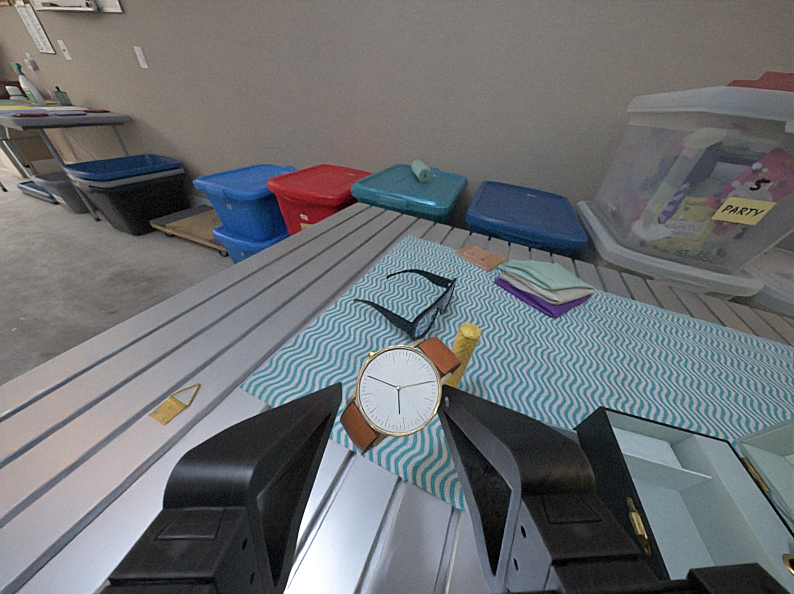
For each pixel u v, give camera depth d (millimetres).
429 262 597
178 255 1841
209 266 1777
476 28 1106
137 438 257
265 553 65
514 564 63
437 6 1109
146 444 254
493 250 686
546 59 1084
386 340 396
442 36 1159
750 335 506
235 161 1971
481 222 906
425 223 783
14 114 1576
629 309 533
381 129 1474
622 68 1021
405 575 203
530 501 60
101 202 1836
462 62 1186
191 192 2348
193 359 335
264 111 1661
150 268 1691
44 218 2054
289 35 1369
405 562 209
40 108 1897
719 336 492
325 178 1377
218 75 1633
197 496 57
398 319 372
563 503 59
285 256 555
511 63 1129
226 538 51
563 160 1257
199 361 334
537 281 539
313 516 226
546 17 1017
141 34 1658
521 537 60
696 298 601
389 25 1202
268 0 1312
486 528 81
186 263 1776
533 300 506
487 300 504
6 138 2284
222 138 1895
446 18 1121
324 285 489
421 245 662
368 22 1223
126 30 1679
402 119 1407
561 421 320
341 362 355
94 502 216
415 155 1488
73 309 1350
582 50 1032
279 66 1475
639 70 1007
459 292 516
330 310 435
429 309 369
